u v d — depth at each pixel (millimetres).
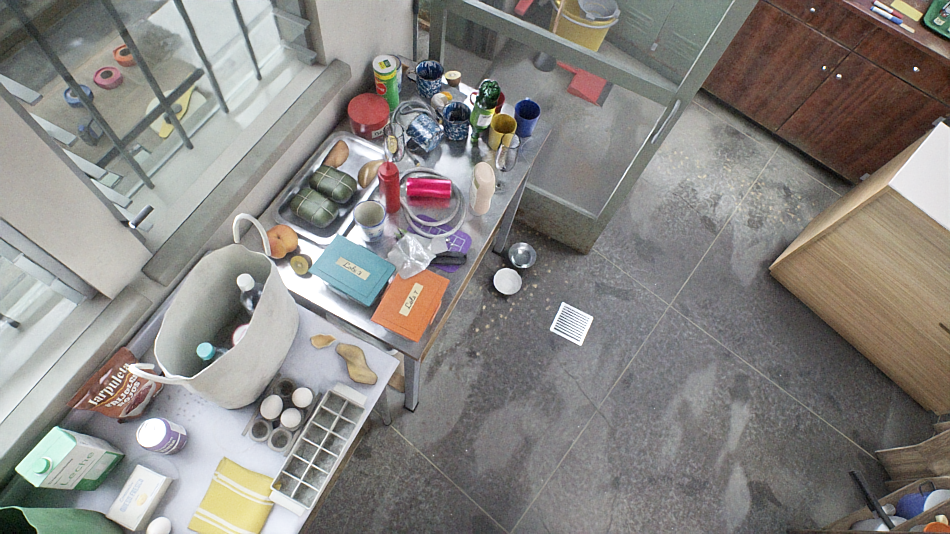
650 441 2120
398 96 1622
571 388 2187
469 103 1695
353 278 1308
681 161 2789
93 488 1085
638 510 1999
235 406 1167
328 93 1390
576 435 2103
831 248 2179
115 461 1104
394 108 1638
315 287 1365
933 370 2137
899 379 2288
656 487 2042
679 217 2626
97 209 936
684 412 2186
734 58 2717
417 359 1316
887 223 1941
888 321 2169
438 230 1472
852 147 2624
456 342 2228
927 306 2004
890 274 2046
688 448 2121
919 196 1835
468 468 2010
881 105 2407
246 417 1189
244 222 1403
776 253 2586
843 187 2819
